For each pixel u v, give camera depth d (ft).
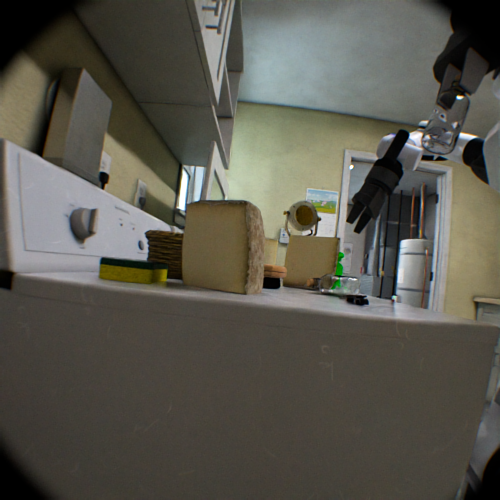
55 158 1.799
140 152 3.569
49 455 0.903
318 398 0.917
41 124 1.815
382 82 6.347
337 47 5.464
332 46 5.458
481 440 1.604
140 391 0.912
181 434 0.910
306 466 0.911
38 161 1.126
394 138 2.390
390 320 0.928
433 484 0.913
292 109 7.986
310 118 7.984
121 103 2.889
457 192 7.977
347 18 4.664
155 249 1.624
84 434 0.907
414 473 0.913
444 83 1.038
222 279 1.213
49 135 1.812
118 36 2.127
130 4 1.774
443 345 0.925
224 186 4.901
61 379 0.910
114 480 0.903
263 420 0.914
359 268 17.902
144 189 3.821
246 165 7.936
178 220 5.555
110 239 1.713
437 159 2.945
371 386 0.920
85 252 1.413
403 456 0.915
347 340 0.922
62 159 1.801
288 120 7.977
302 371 0.919
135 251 2.074
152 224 2.558
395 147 2.351
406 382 0.921
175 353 0.916
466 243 7.944
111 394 0.911
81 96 1.880
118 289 0.924
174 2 1.773
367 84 6.521
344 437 0.915
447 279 7.914
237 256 1.187
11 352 0.910
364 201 2.408
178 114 3.467
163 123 3.740
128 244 1.970
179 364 0.916
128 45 2.245
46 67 1.715
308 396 0.917
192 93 2.978
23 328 0.913
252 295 1.158
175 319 0.919
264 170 7.937
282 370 0.918
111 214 1.777
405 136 2.343
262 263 1.309
